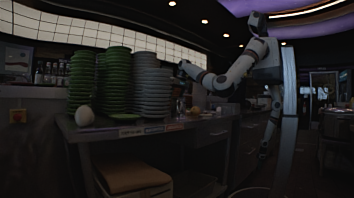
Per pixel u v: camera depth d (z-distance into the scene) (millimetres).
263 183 1664
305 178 1543
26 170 715
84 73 721
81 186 973
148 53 962
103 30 3333
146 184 569
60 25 2568
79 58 710
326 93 4266
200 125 915
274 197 823
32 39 2184
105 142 1157
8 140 664
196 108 1047
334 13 2241
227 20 3774
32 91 748
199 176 1315
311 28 2678
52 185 812
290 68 832
